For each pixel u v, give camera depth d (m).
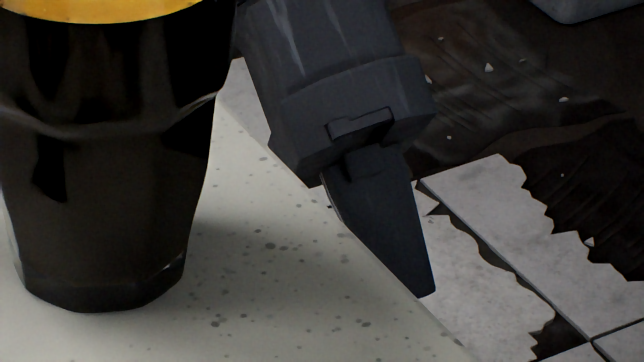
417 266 0.685
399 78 0.641
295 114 0.647
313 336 0.527
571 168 2.150
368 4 0.657
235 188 0.582
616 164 2.159
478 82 2.290
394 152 0.688
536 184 2.123
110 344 0.521
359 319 0.534
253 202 0.577
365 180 0.687
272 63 0.659
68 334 0.524
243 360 0.518
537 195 2.106
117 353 0.519
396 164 0.687
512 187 2.106
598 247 2.033
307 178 0.713
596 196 2.108
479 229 2.042
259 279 0.547
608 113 2.244
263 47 0.661
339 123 0.633
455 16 2.414
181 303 0.537
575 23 2.394
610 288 1.967
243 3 0.678
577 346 1.893
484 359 1.870
